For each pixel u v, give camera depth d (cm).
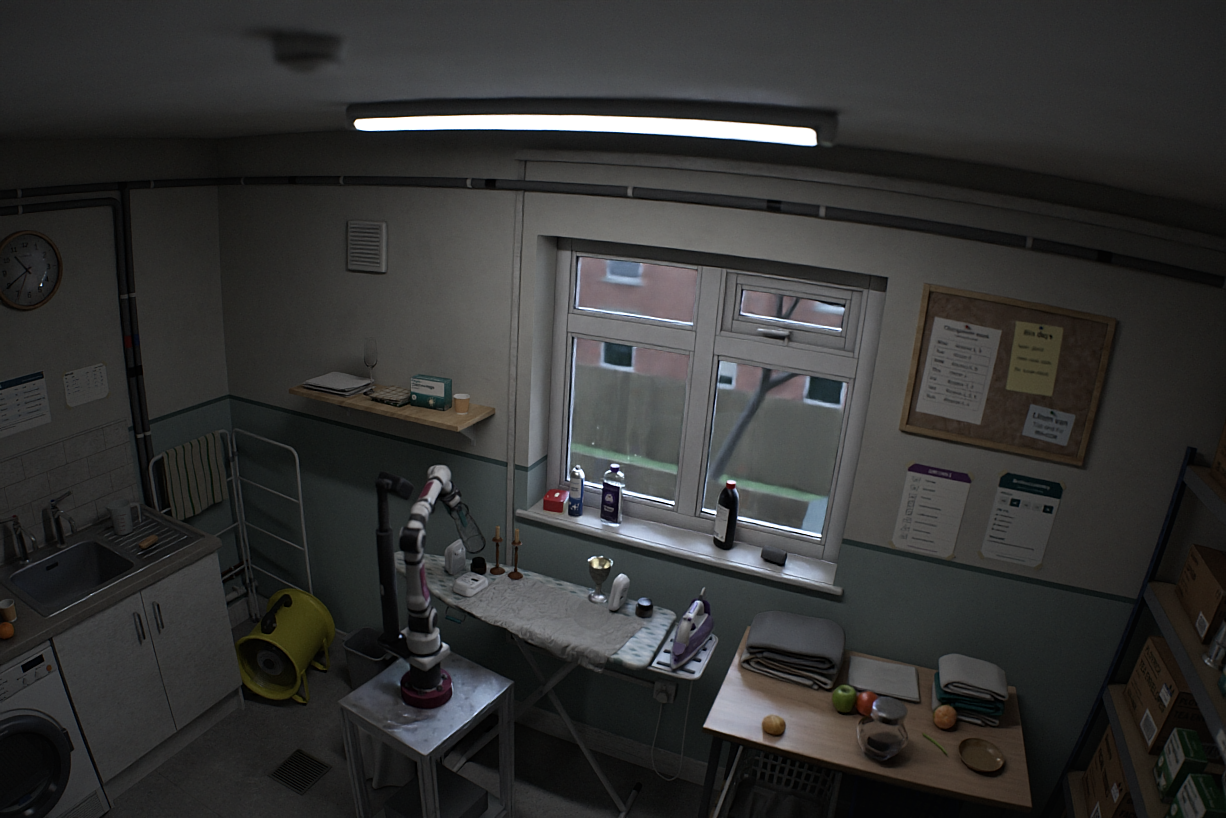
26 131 181.0
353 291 288.0
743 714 211.3
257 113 186.4
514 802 272.9
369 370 295.9
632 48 89.4
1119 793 181.4
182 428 313.2
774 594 253.2
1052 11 47.2
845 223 209.7
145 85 115.8
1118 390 190.1
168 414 304.0
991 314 199.1
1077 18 47.2
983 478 213.8
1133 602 203.1
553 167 240.3
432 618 213.3
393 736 204.1
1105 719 216.0
